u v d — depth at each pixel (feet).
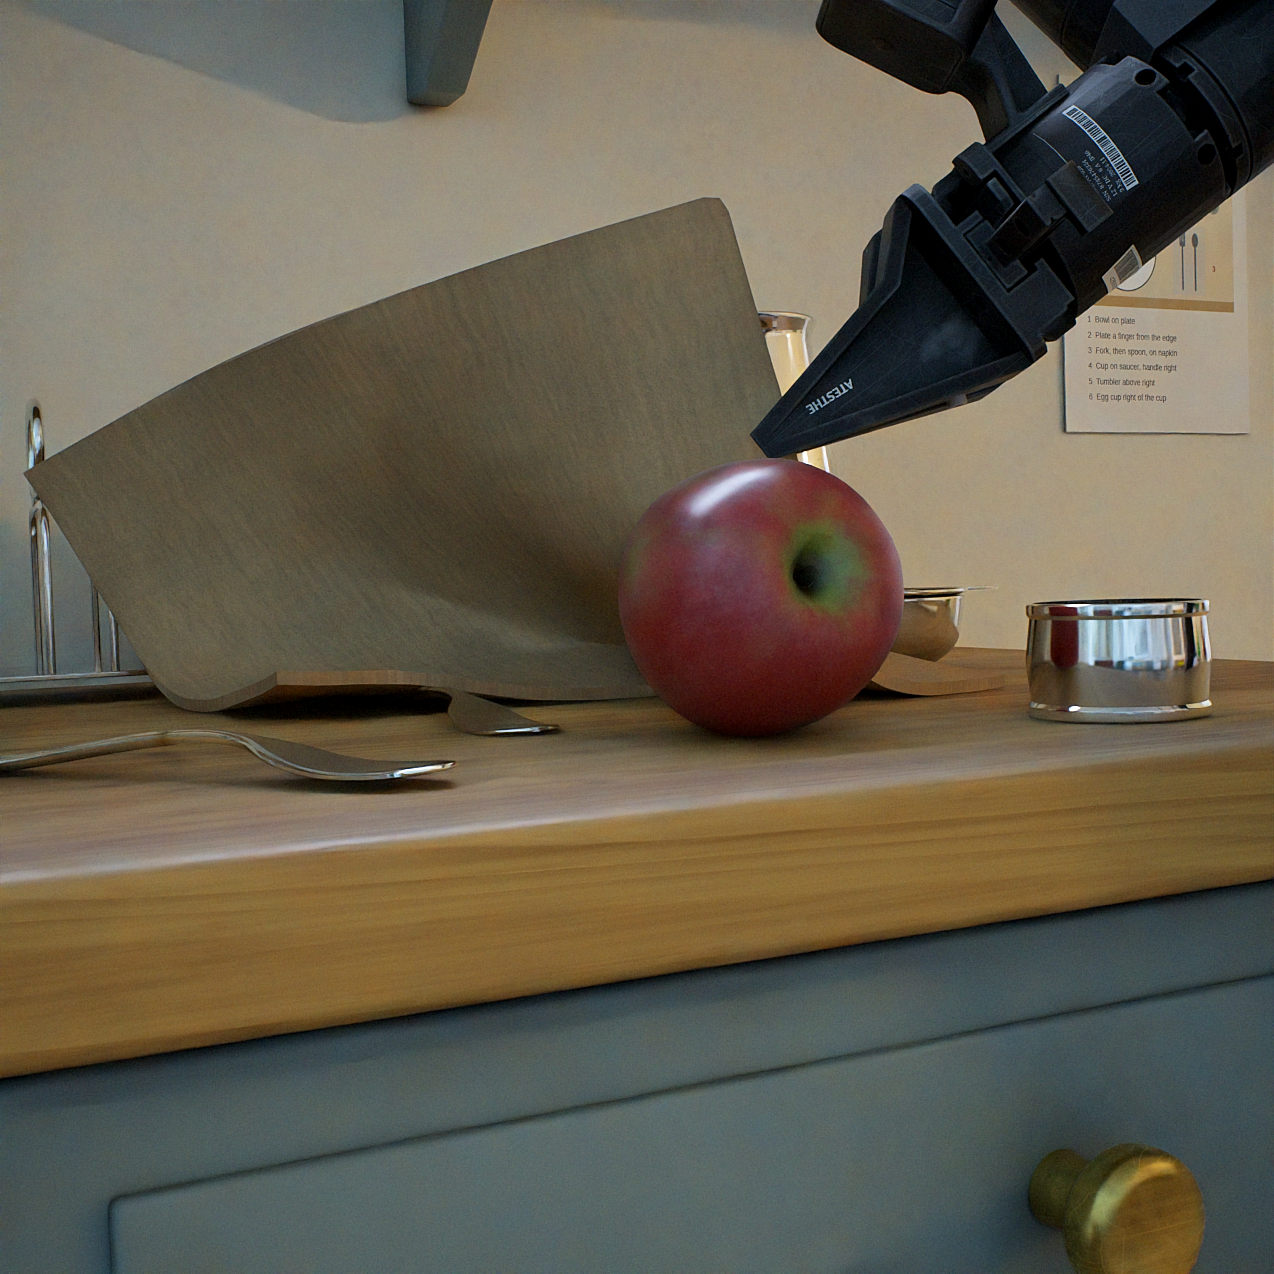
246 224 2.499
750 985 1.071
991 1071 1.148
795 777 1.084
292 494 1.919
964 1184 1.140
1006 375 1.535
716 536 1.247
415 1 2.535
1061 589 3.217
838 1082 1.092
